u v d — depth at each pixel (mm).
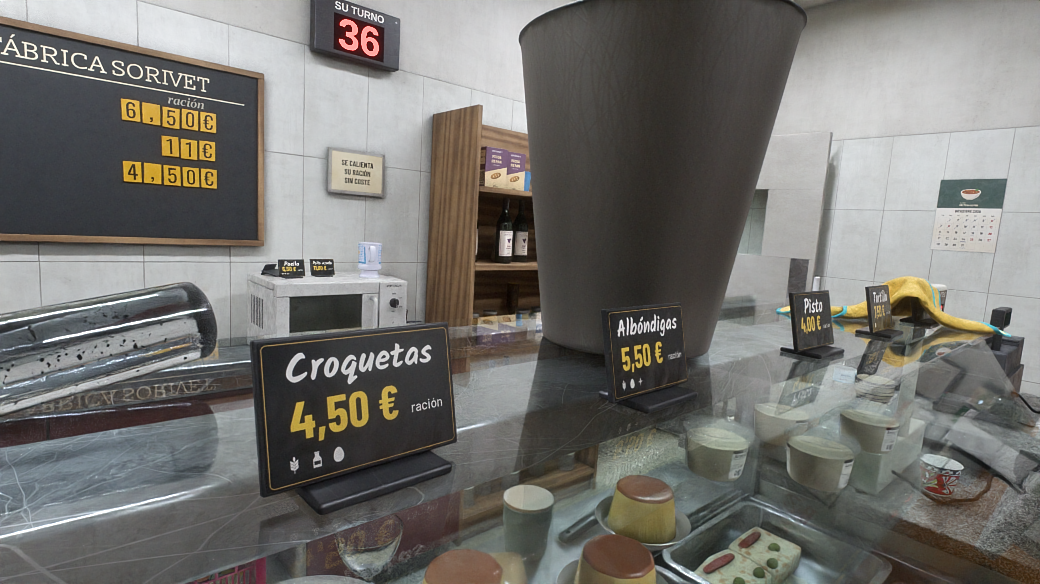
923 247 2855
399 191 2294
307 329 2036
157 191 1716
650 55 422
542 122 494
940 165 2788
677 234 445
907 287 787
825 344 558
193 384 409
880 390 1338
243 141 1859
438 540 2130
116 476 237
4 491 220
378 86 2172
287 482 201
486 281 2644
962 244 2730
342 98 2083
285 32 1926
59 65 1526
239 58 1835
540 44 486
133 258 1713
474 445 328
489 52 2512
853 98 3082
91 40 1558
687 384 484
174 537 225
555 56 470
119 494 223
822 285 3235
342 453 217
